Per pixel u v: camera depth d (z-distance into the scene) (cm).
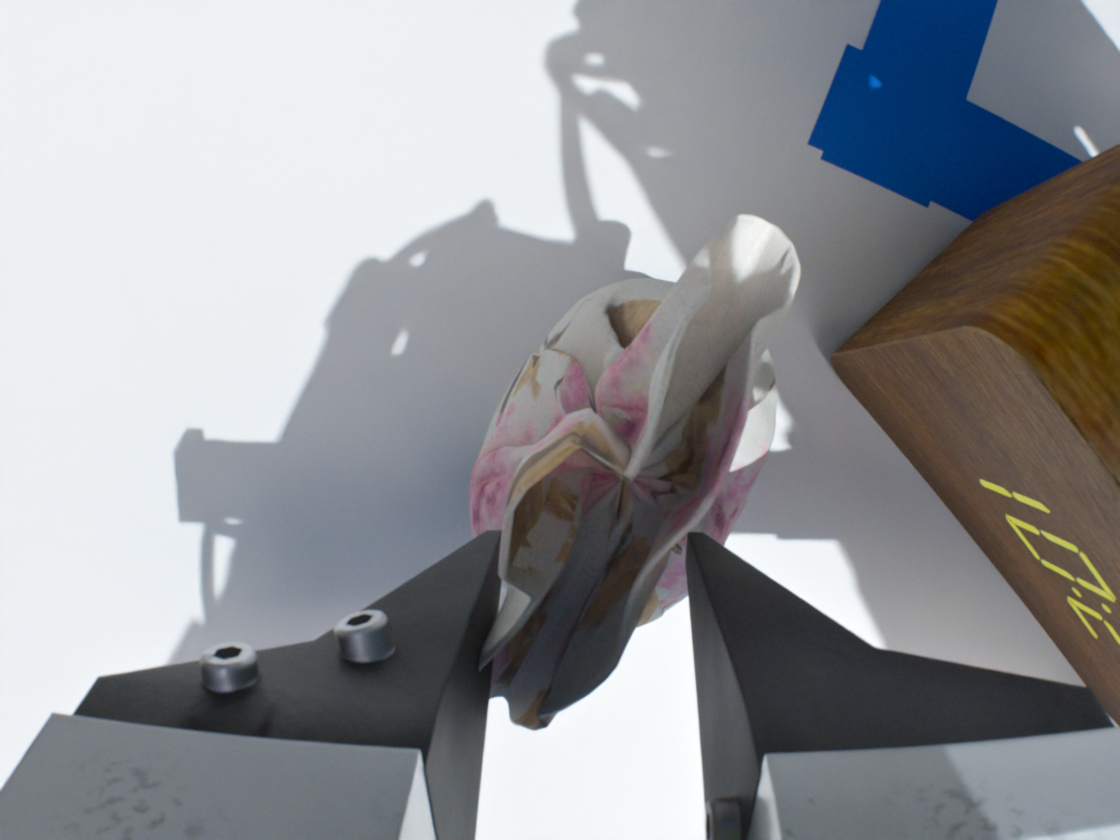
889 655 8.4
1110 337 10.9
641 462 9.4
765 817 6.5
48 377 22.7
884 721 7.2
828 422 21.5
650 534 12.2
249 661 7.7
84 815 5.8
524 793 22.3
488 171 21.8
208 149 22.2
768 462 21.7
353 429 22.2
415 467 22.2
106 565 22.8
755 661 8.4
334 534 22.3
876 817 6.0
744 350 9.7
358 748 6.7
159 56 22.3
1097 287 11.0
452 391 22.1
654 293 15.8
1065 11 20.8
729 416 10.1
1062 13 20.8
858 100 21.2
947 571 21.5
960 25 21.0
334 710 7.4
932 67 21.1
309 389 22.3
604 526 13.0
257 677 7.8
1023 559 18.3
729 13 21.4
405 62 21.9
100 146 22.4
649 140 21.6
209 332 22.4
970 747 6.5
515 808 22.3
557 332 17.5
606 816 22.2
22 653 23.1
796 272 10.3
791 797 6.2
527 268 21.9
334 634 9.0
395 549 22.3
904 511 21.5
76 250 22.6
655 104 21.5
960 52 21.0
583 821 22.2
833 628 9.2
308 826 5.9
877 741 7.0
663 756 22.0
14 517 22.9
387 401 22.2
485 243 21.9
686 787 22.0
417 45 21.8
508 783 22.3
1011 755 6.4
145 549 22.7
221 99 22.2
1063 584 16.8
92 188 22.5
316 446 22.3
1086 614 16.7
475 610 9.9
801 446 21.6
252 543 22.5
